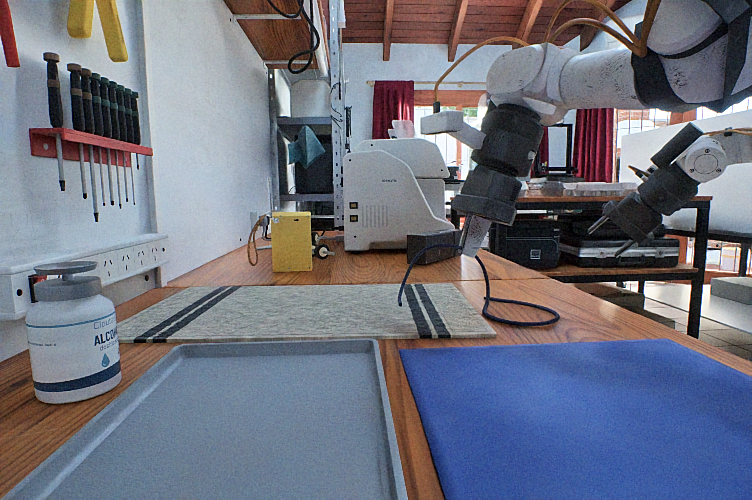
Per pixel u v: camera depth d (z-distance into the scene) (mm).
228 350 442
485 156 608
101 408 335
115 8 593
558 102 548
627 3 4375
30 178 475
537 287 753
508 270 923
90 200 589
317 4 1281
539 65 539
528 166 613
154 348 470
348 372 398
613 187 2231
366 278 855
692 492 228
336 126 2016
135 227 715
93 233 595
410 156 1199
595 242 2224
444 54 4778
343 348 449
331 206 3404
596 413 315
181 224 914
